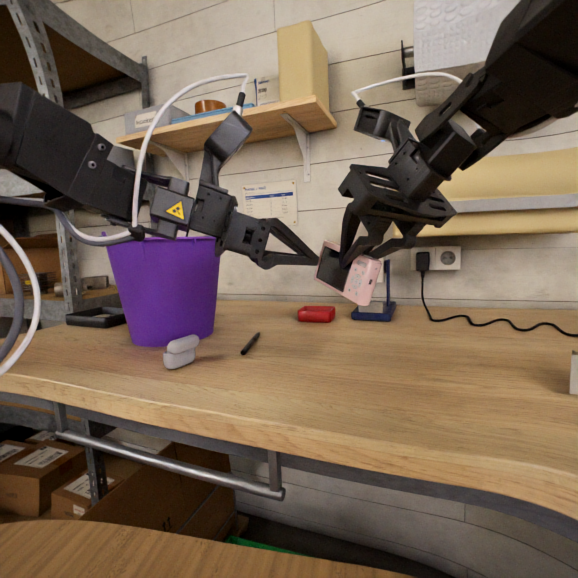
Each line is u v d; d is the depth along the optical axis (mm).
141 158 289
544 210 730
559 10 191
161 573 299
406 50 800
